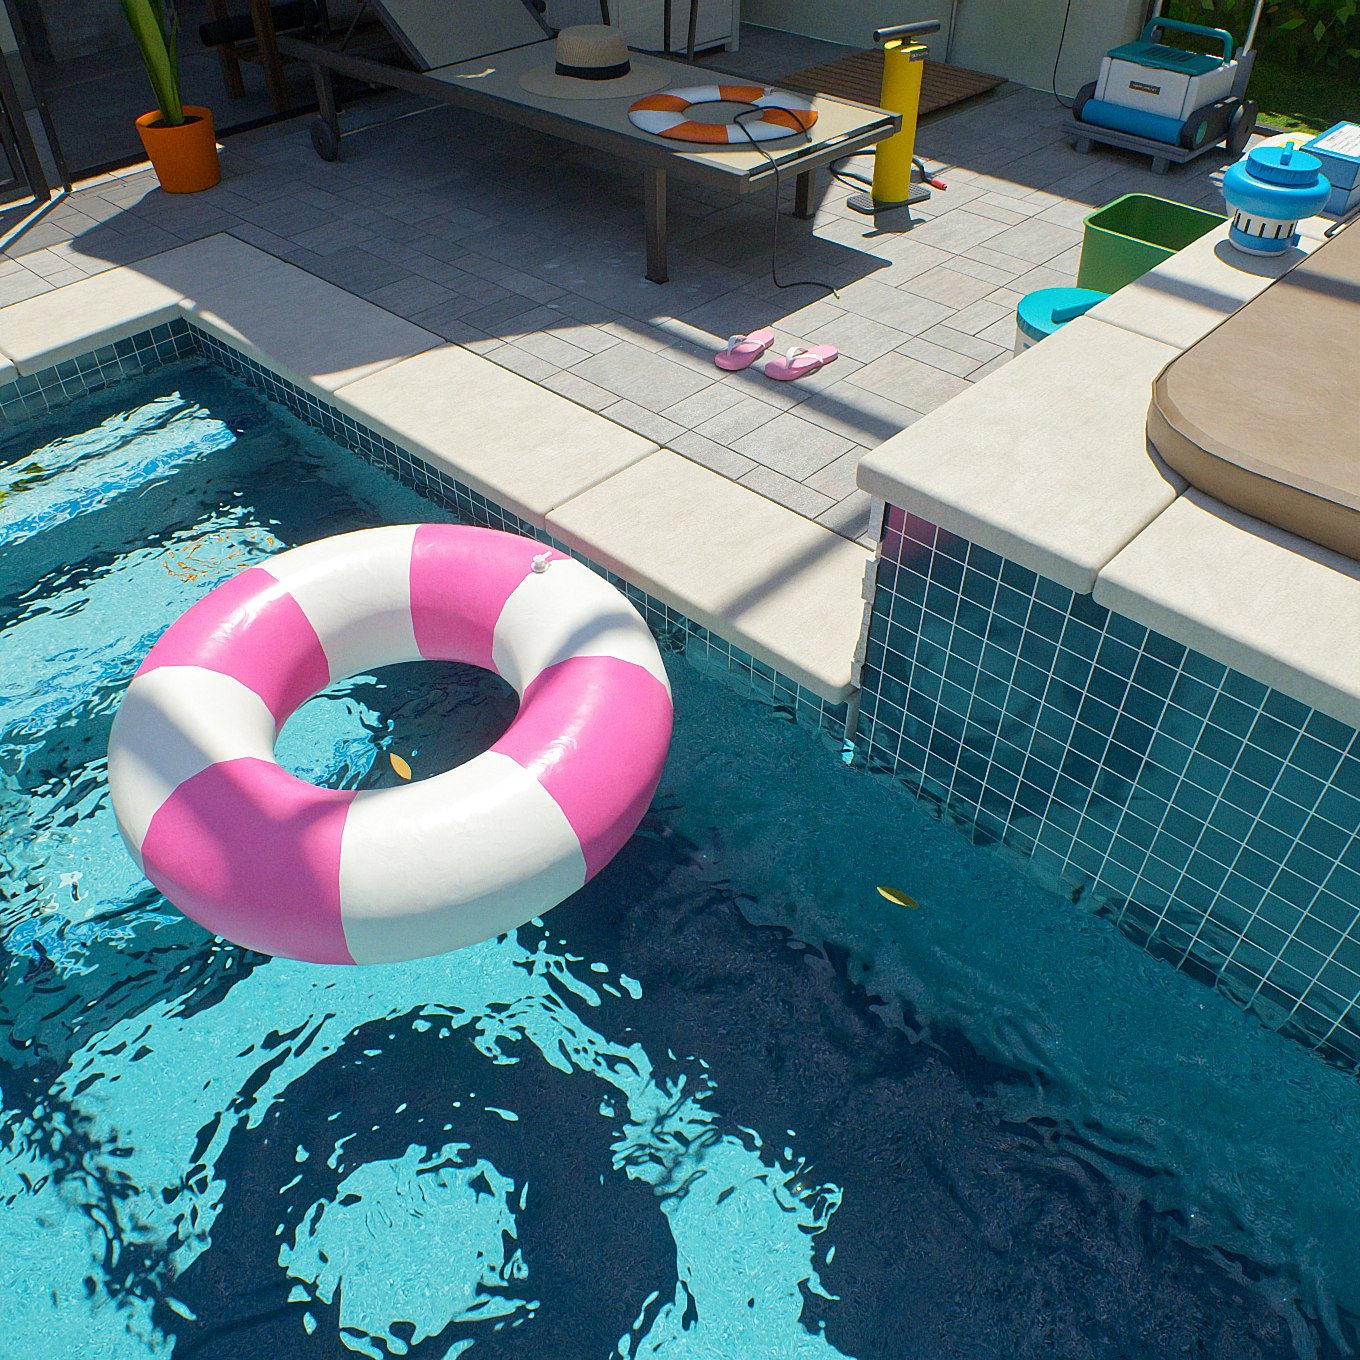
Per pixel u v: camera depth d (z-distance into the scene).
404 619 1.832
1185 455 1.435
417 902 1.395
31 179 3.293
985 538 1.415
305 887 1.383
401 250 3.009
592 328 2.658
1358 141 2.167
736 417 2.355
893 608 1.626
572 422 2.345
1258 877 1.411
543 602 1.745
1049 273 2.890
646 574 1.975
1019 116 3.857
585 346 2.591
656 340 2.612
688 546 2.028
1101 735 1.476
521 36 3.331
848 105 2.868
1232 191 1.939
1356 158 2.092
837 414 2.364
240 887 1.397
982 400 1.609
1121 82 3.450
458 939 1.447
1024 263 2.934
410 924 1.403
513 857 1.432
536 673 1.672
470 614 1.806
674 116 2.766
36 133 3.833
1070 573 1.352
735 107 2.854
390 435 2.362
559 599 1.739
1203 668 1.315
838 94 3.896
